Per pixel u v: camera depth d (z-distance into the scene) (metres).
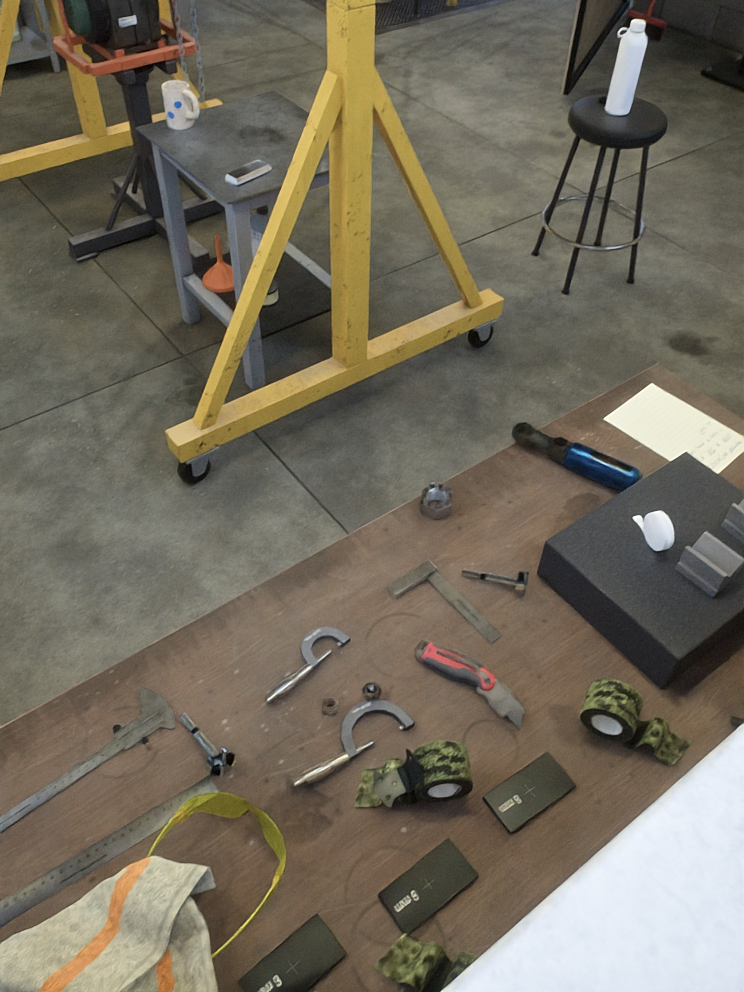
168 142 2.453
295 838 0.918
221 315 2.716
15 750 0.981
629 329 3.041
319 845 0.913
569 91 4.358
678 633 1.022
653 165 3.925
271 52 4.789
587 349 2.955
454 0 5.334
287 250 2.988
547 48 4.914
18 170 3.445
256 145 2.451
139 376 2.805
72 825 0.923
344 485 2.482
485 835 0.924
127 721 1.008
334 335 2.505
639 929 0.312
